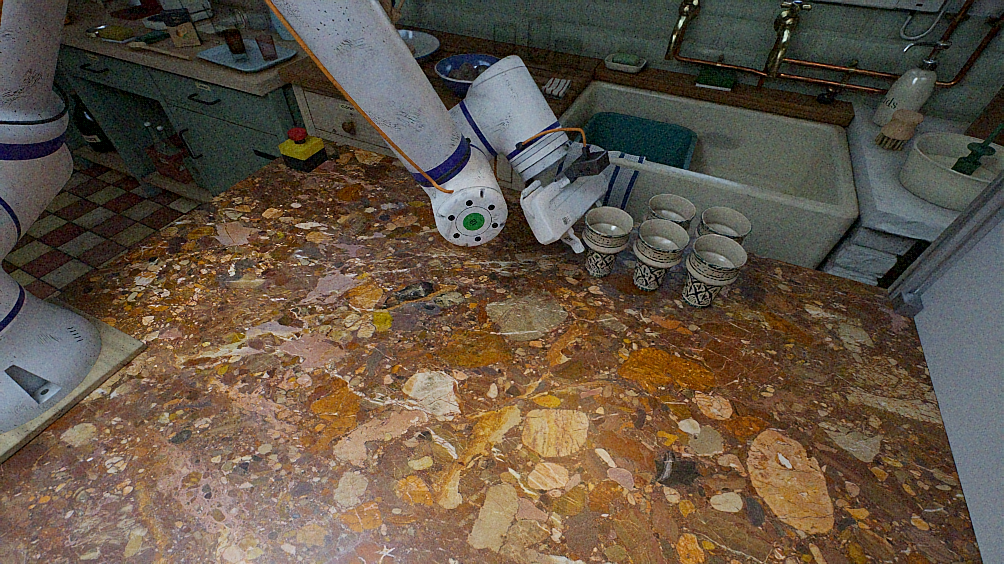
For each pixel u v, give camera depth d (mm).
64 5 482
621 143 1436
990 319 554
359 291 726
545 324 681
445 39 1566
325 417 568
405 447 541
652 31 1336
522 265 775
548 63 1417
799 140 1250
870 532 481
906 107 1068
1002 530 453
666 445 547
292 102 1525
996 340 535
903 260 1448
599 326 680
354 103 435
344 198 911
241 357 631
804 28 1177
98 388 593
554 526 481
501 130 653
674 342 660
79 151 2485
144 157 2296
